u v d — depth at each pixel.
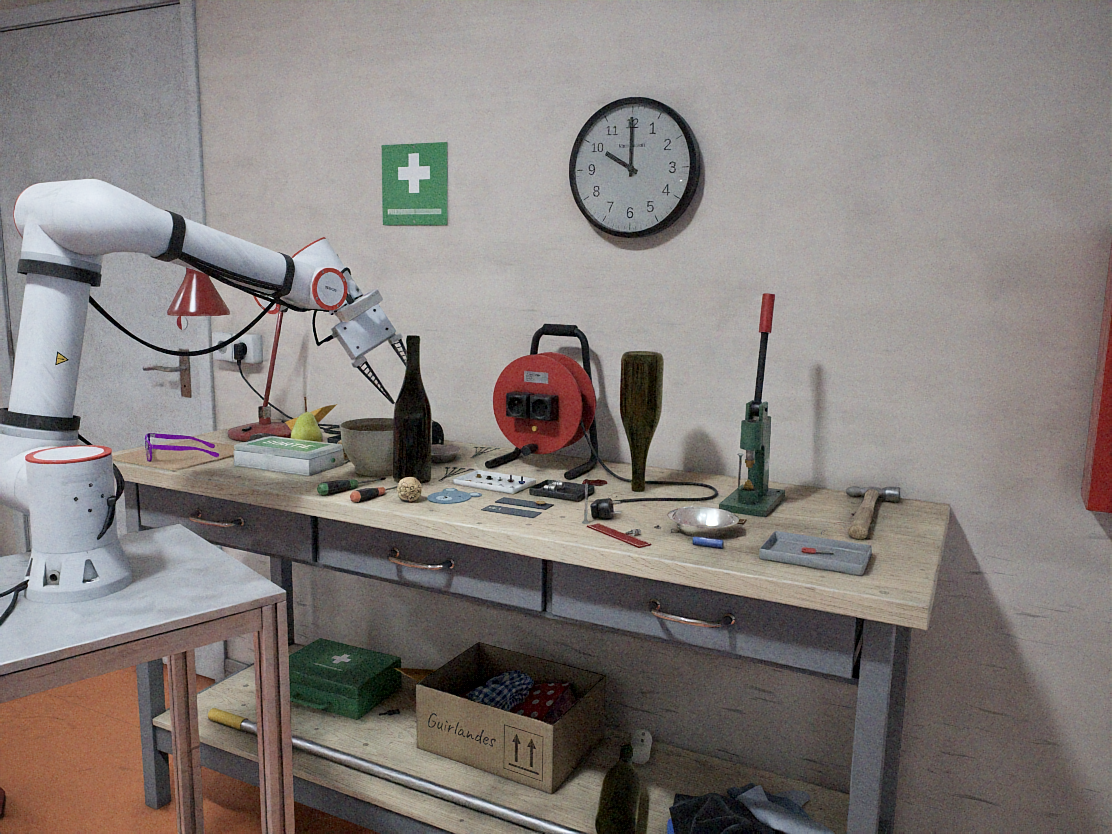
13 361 3.062
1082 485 1.627
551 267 2.074
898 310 1.745
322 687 2.172
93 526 1.314
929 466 1.761
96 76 2.672
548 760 1.847
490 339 2.178
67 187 1.326
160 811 2.168
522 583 1.587
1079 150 1.571
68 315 1.395
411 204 2.220
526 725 1.862
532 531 1.525
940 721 1.823
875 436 1.799
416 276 2.250
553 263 2.070
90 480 1.302
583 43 1.959
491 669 2.210
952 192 1.672
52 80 2.763
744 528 1.564
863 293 1.770
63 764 2.359
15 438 1.365
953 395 1.722
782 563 1.385
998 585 1.735
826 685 1.921
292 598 2.539
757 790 1.842
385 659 2.280
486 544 1.543
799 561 1.372
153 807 2.176
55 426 1.388
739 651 1.418
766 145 1.813
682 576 1.383
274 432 2.228
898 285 1.738
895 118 1.698
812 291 1.814
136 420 2.816
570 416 1.905
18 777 2.297
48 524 1.288
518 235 2.101
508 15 2.031
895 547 1.473
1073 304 1.609
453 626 2.359
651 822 1.771
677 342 1.961
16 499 1.332
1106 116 1.546
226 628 1.302
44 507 1.285
